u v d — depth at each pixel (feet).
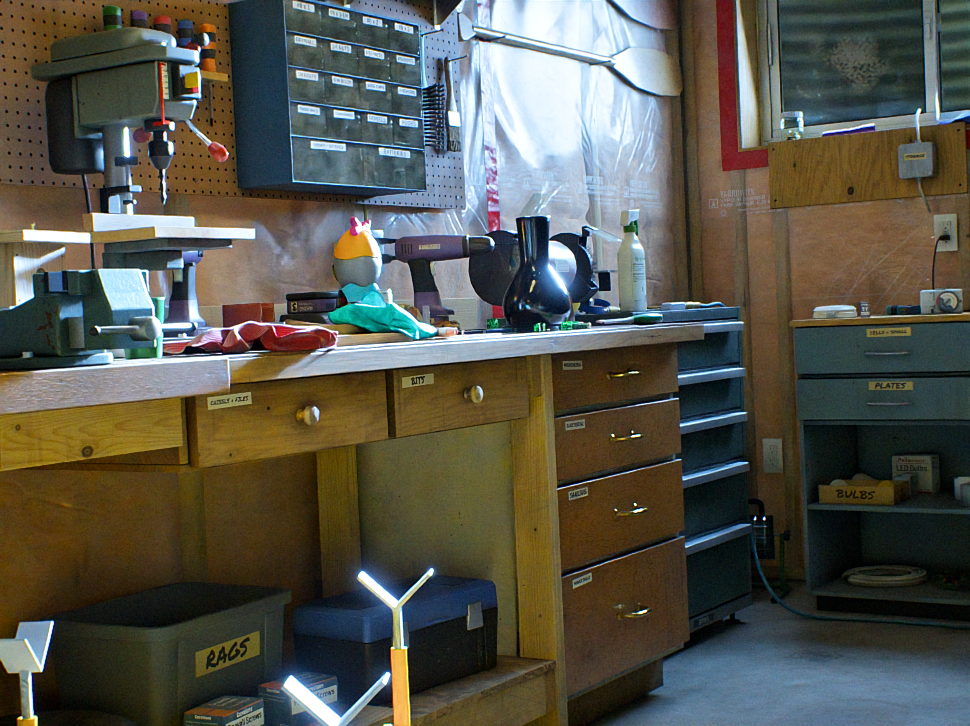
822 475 15.745
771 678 12.777
